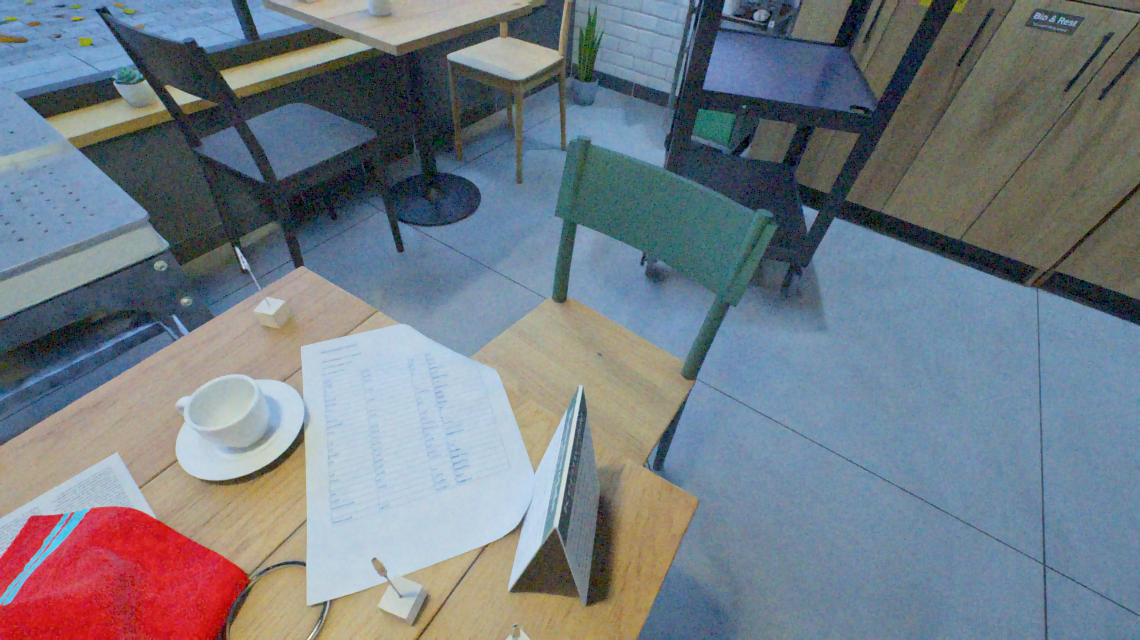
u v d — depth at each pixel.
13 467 0.451
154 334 1.389
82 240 0.597
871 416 1.463
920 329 1.740
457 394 0.539
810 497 1.271
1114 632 1.097
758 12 2.032
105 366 1.399
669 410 0.877
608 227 0.883
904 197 1.991
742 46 1.690
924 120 1.805
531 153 2.427
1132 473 1.388
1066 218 1.739
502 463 0.486
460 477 0.473
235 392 0.479
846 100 1.407
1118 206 1.675
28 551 0.399
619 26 2.785
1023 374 1.624
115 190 0.672
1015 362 1.660
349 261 1.781
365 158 1.515
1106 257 1.762
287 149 1.409
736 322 1.700
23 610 0.319
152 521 0.410
